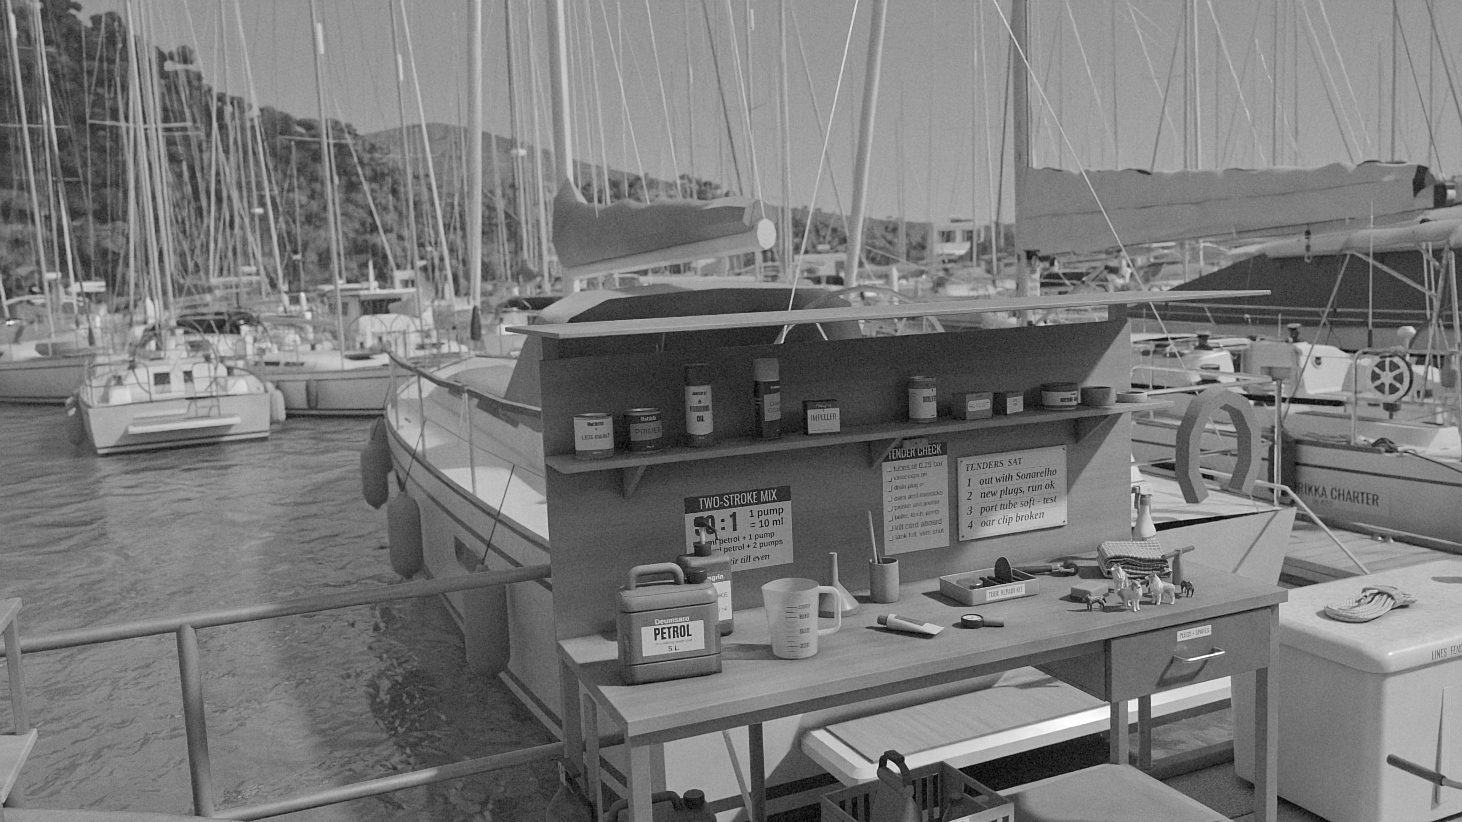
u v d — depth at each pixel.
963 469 3.167
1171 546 5.117
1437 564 3.969
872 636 2.681
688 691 2.375
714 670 2.464
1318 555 6.423
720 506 2.894
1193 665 2.819
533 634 5.483
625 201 8.935
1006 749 4.414
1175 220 10.667
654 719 2.251
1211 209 10.262
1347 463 7.461
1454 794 3.355
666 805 2.788
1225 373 5.674
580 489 2.745
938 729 4.469
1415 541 6.564
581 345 8.328
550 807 2.452
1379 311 11.723
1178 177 10.800
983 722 4.519
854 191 16.541
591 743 2.463
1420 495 7.063
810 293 8.241
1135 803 3.213
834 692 2.409
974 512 3.195
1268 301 13.444
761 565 2.955
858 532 3.062
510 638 5.924
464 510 6.407
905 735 4.425
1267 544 5.400
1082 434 3.295
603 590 2.791
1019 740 4.437
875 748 4.317
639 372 2.777
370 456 9.702
